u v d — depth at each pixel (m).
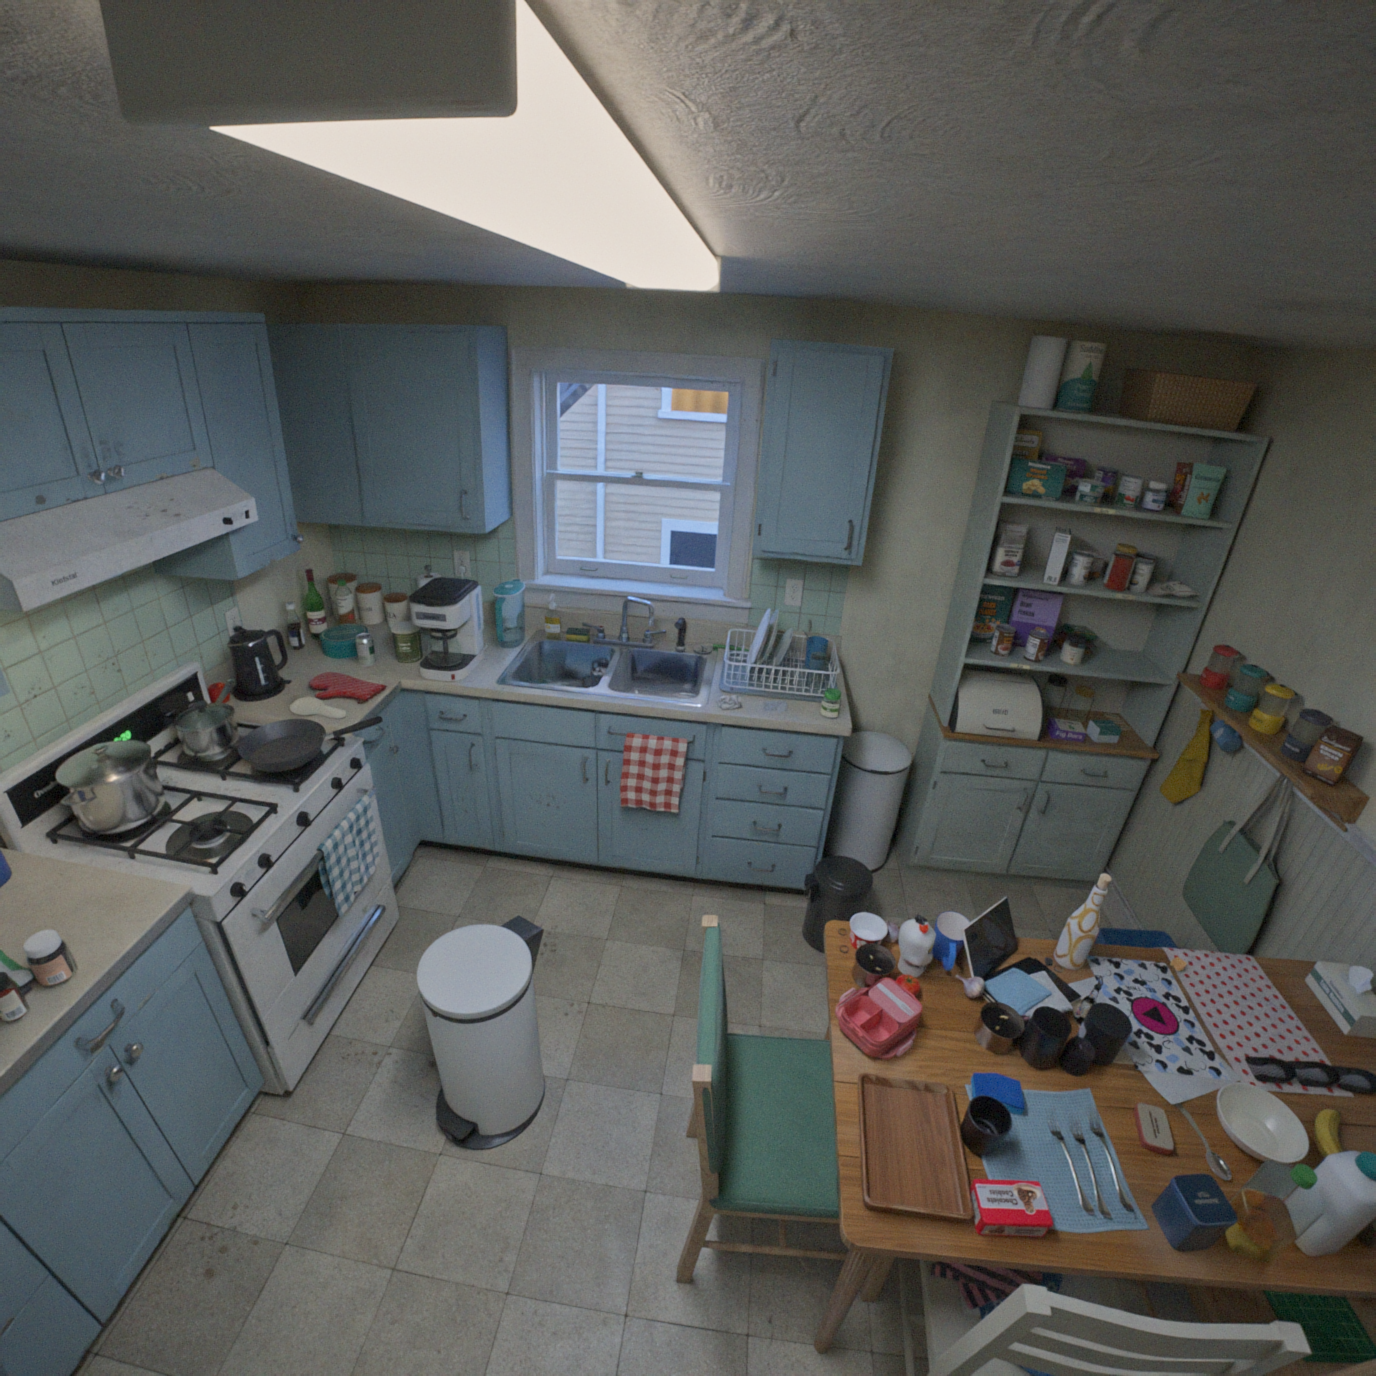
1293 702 1.983
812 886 2.585
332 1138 1.899
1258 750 1.905
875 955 1.671
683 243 0.822
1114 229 0.726
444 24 0.255
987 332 2.372
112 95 0.440
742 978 2.544
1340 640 1.825
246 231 1.111
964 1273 1.302
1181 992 1.628
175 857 1.636
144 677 2.080
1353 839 1.704
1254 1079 1.412
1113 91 0.364
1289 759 1.833
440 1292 1.583
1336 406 1.890
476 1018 1.695
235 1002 1.775
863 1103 1.355
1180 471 2.385
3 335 1.270
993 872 3.009
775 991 2.496
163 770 2.010
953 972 1.682
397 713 2.665
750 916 2.832
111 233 1.111
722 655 2.918
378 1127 1.943
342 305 2.579
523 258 1.527
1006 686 2.722
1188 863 2.403
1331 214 0.549
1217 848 2.163
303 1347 1.456
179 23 0.262
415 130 0.309
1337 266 0.759
